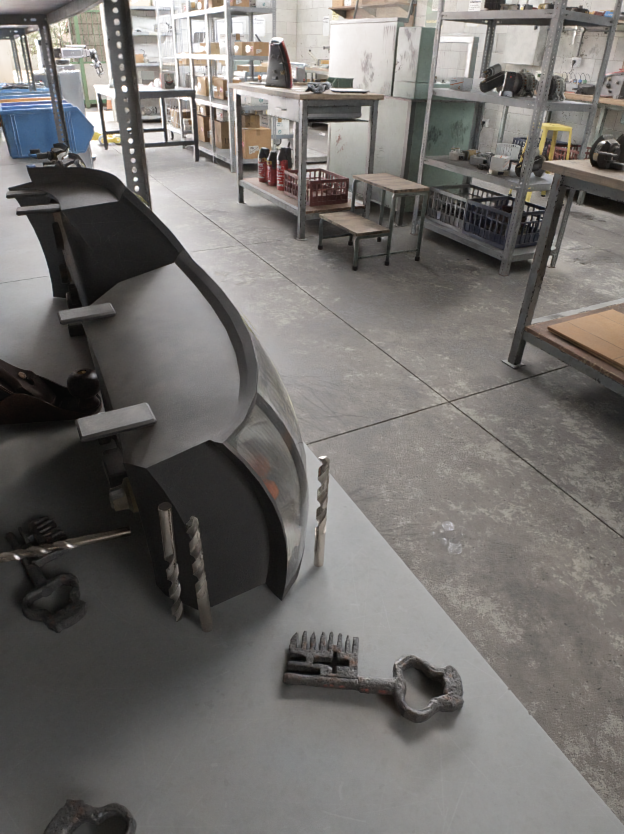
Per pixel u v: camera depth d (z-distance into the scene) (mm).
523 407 1995
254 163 5963
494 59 6063
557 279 3162
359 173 4234
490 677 430
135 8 8311
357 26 3770
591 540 1452
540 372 2219
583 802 352
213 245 3466
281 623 467
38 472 618
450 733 392
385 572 516
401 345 2376
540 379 2171
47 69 2093
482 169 3204
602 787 940
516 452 1768
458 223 3451
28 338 893
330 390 2050
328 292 2857
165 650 441
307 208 3580
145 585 495
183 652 441
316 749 381
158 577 480
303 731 391
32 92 3223
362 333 2462
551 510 1547
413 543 1431
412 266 3245
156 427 433
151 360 512
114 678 419
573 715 1054
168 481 407
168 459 399
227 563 466
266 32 9409
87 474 618
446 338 2449
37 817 335
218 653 441
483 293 2924
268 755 376
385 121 3790
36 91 3231
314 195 3858
